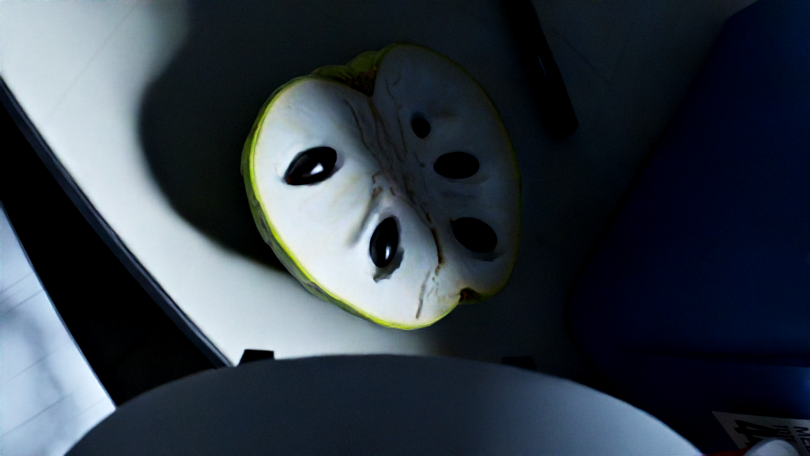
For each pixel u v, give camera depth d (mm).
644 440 50
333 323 251
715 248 247
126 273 999
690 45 427
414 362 57
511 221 247
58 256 937
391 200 221
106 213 211
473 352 283
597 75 365
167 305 222
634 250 298
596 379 319
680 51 418
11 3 201
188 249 225
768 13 399
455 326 281
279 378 52
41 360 247
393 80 232
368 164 219
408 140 230
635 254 295
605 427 50
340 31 280
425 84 239
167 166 227
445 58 246
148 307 1008
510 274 242
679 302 247
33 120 201
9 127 925
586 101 355
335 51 277
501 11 334
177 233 224
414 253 222
